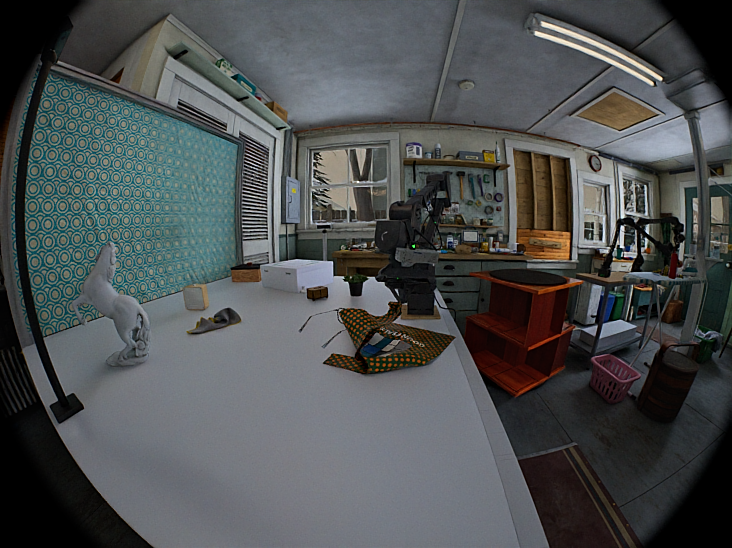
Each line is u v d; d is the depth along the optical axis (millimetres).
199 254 1149
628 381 844
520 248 2061
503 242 2549
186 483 148
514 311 1587
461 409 317
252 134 1651
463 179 2487
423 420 302
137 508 88
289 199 2416
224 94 1185
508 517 126
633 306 2080
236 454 215
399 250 487
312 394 368
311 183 2808
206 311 749
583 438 780
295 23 892
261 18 792
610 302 2111
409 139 2516
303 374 428
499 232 2505
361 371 442
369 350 528
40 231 285
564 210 2422
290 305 870
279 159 2163
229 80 1096
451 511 150
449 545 112
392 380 414
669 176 1691
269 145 1943
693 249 854
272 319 718
